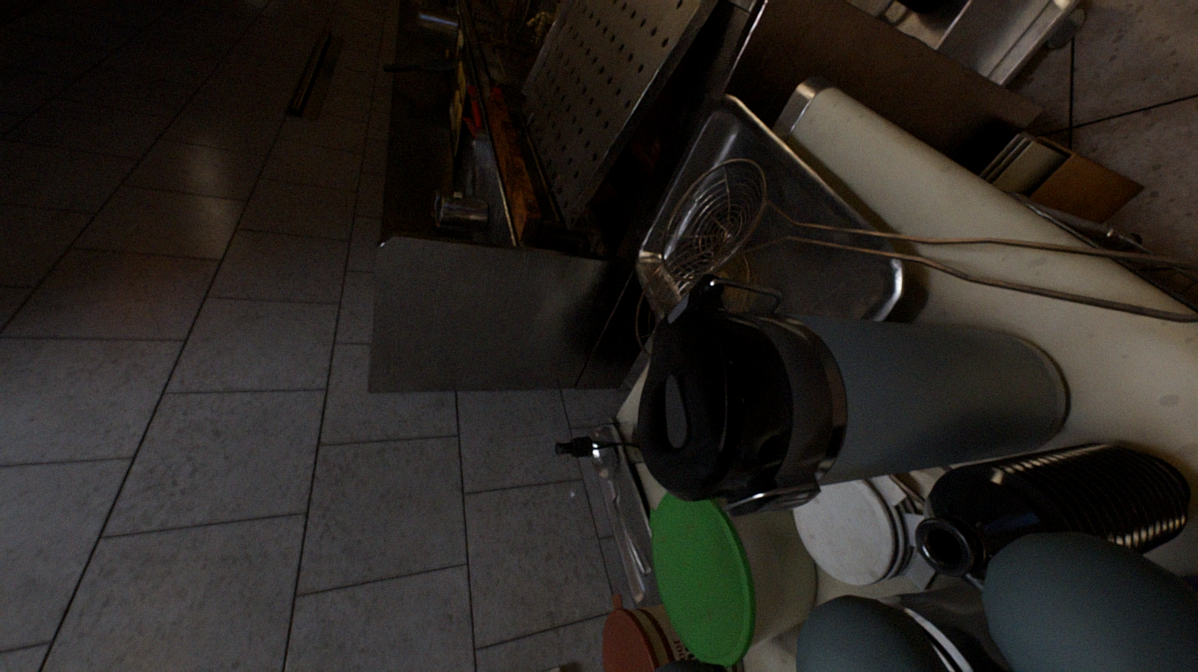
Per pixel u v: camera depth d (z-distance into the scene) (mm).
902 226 363
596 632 639
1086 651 54
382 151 1339
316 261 946
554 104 905
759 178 502
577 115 808
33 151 892
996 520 158
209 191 981
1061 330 274
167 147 1033
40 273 725
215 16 1583
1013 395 237
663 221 619
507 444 799
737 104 484
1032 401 245
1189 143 809
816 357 180
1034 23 935
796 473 175
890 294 328
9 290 690
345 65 1669
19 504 525
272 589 550
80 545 518
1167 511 192
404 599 588
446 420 791
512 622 612
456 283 653
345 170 1208
